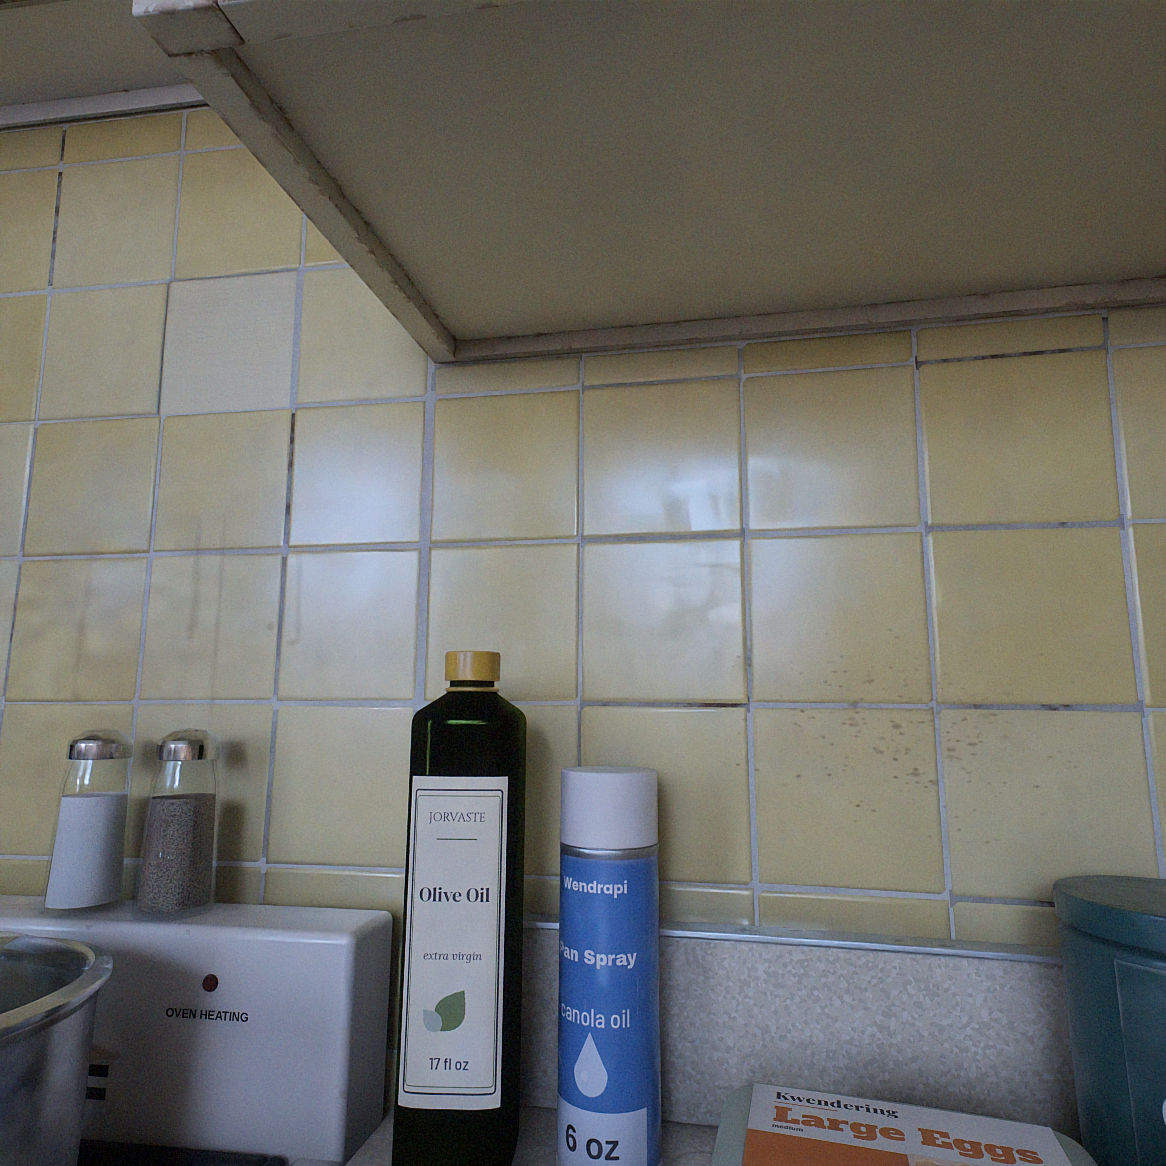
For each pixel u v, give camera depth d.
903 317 0.524
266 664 0.580
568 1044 0.421
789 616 0.516
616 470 0.552
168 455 0.622
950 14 0.312
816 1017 0.461
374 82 0.345
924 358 0.526
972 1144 0.317
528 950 0.497
